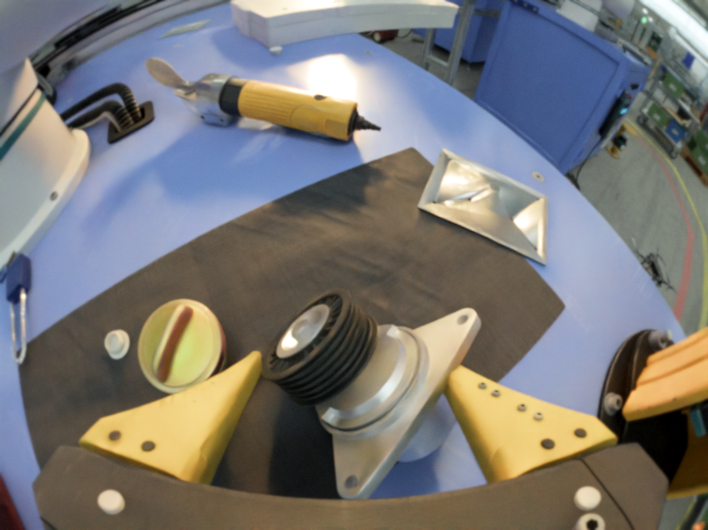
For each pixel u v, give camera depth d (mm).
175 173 249
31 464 94
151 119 293
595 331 194
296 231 221
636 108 2853
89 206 225
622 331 194
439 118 315
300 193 240
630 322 199
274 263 206
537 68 1208
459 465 147
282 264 206
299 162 261
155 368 117
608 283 218
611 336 192
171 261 201
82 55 482
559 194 270
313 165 259
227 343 175
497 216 240
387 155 270
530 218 244
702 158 2054
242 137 277
